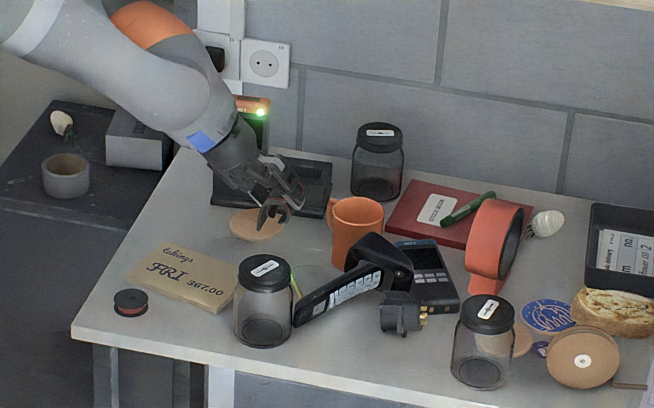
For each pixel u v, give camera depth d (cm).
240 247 248.3
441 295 235.8
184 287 237.1
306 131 272.0
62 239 297.3
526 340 230.5
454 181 268.0
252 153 214.3
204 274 240.1
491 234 233.4
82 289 302.7
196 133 207.6
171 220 253.6
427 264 242.2
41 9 190.2
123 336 228.5
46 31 191.6
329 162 259.9
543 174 265.7
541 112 259.6
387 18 257.0
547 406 220.0
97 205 299.3
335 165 270.2
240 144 212.7
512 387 223.1
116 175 308.5
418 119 265.7
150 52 199.4
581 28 250.0
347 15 258.4
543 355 228.9
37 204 298.9
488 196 258.9
